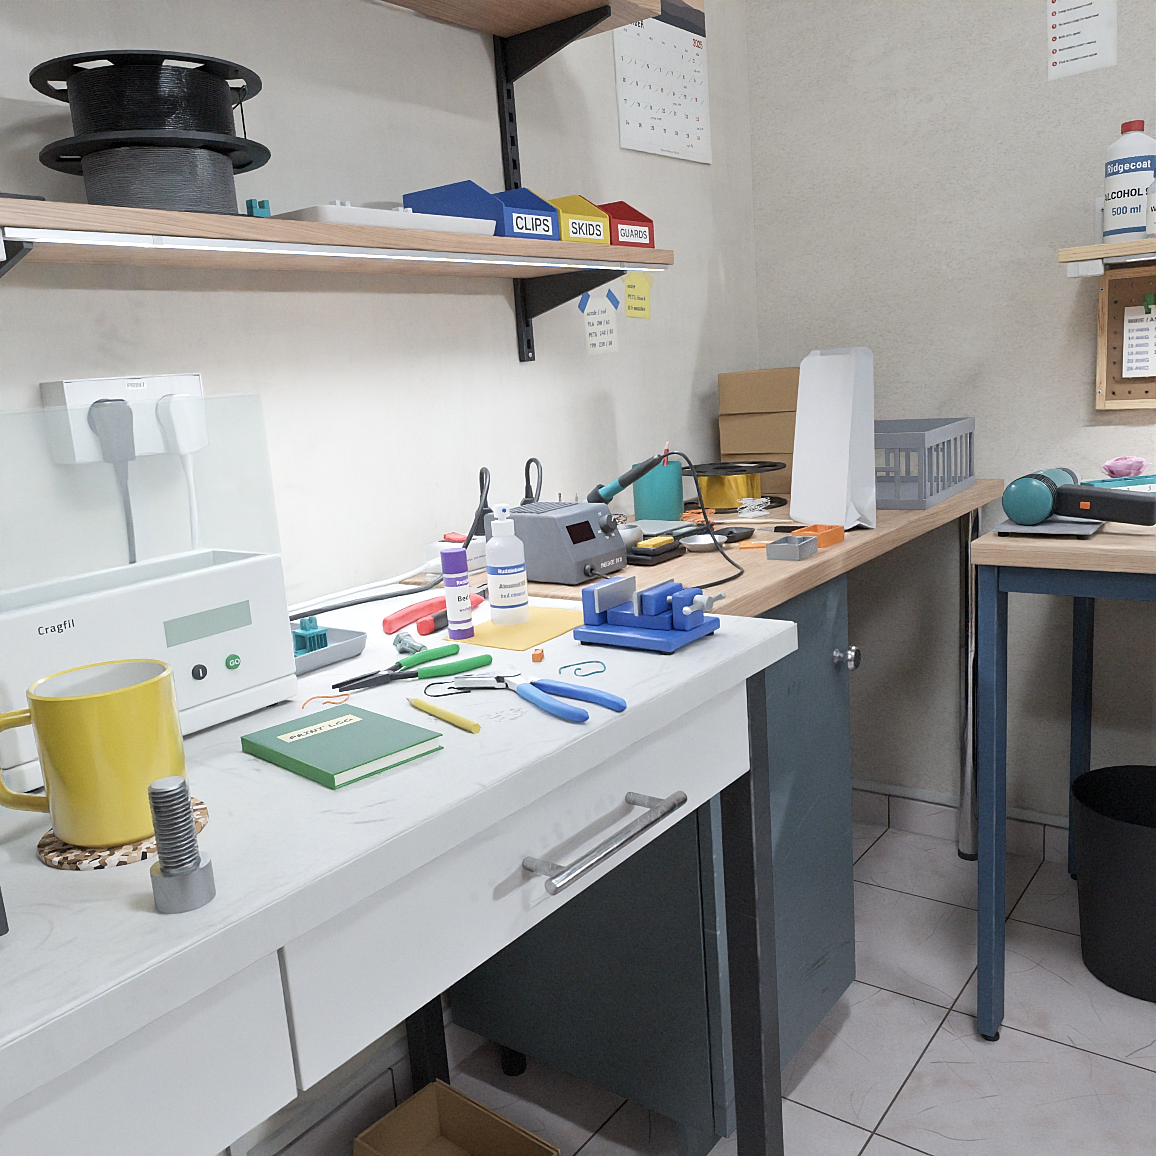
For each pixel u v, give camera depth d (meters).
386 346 1.371
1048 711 1.978
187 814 0.537
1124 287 1.741
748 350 2.148
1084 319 1.807
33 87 0.949
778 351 2.157
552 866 0.728
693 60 1.907
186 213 0.894
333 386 1.306
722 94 2.004
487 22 1.419
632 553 1.378
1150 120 1.692
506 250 1.219
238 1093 0.561
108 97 0.908
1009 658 2.001
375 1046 1.433
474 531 1.340
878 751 2.204
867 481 1.492
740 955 1.069
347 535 1.338
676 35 1.858
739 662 0.931
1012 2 1.776
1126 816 1.736
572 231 1.341
